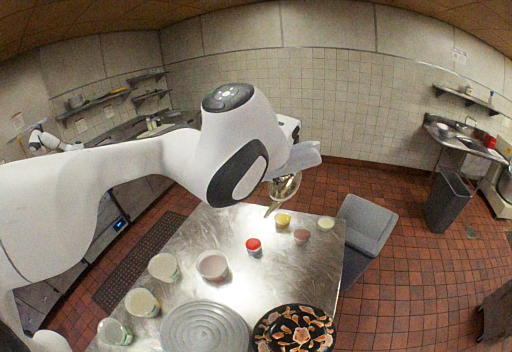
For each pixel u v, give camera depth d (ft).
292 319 1.032
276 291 1.941
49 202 0.263
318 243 2.472
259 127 0.785
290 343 0.874
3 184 0.168
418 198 6.629
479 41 2.439
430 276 3.664
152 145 0.838
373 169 8.857
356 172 8.759
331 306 1.676
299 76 7.645
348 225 3.361
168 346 1.185
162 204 7.835
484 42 2.239
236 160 0.750
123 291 4.267
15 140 3.079
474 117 4.833
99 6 2.697
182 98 10.368
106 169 0.627
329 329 1.009
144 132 7.387
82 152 0.487
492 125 4.295
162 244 5.964
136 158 0.769
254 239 2.411
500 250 2.803
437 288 3.225
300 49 6.855
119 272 4.852
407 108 6.519
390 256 4.722
